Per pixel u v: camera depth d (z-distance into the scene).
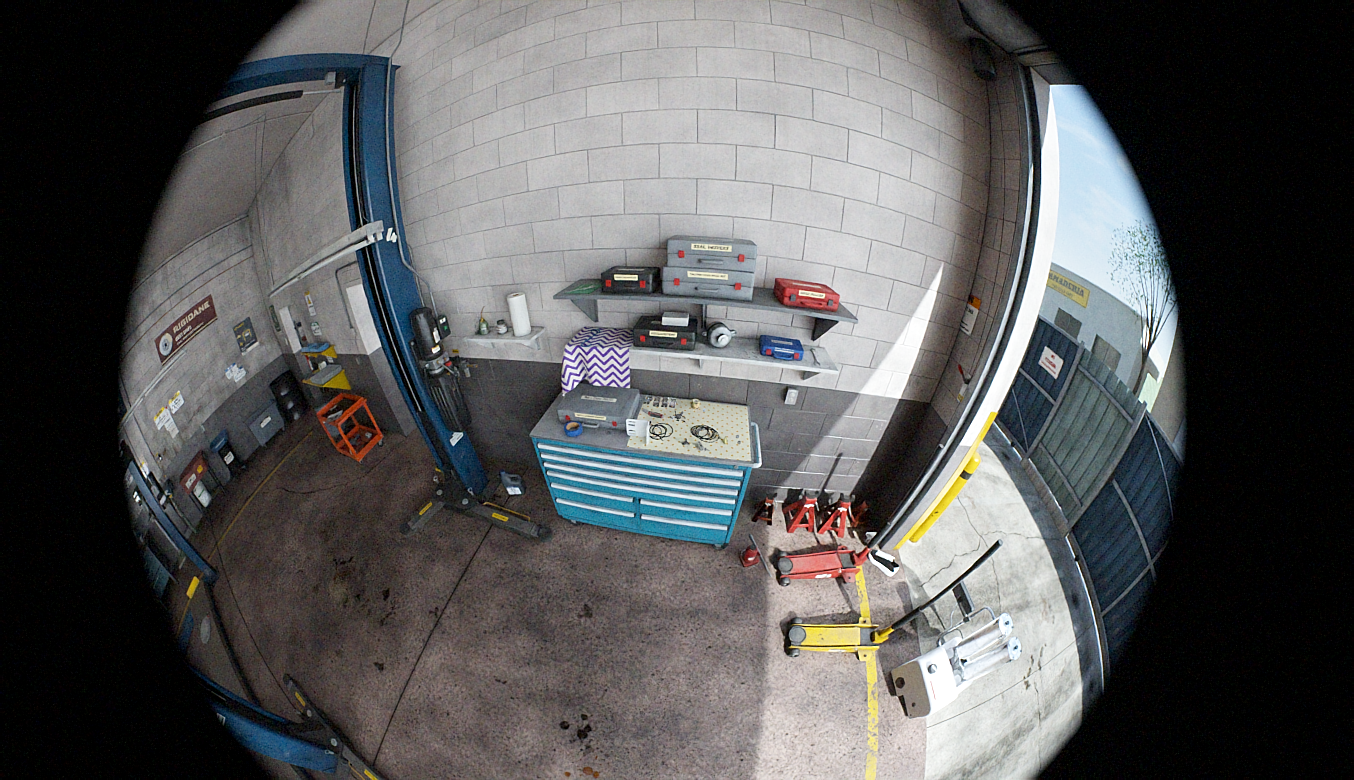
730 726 1.197
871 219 1.265
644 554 2.267
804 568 1.972
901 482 2.011
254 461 2.548
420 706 1.071
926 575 1.782
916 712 0.863
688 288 1.441
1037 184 0.458
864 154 1.071
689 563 2.195
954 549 1.892
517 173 1.479
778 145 1.180
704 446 1.752
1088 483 1.112
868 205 1.227
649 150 1.326
